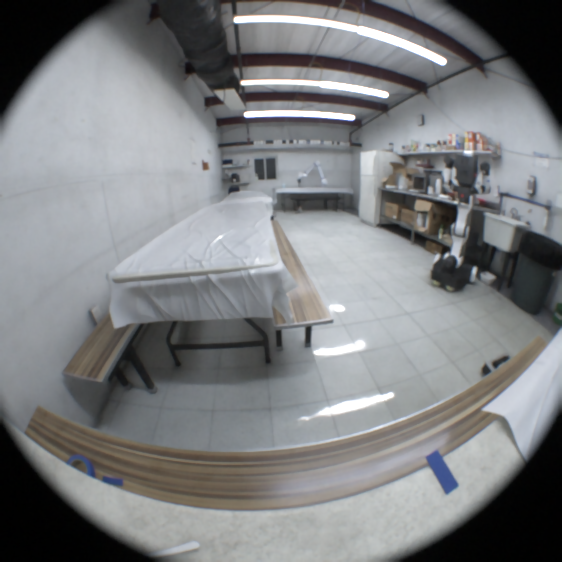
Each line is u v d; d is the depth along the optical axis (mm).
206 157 4153
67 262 793
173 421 870
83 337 853
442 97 2323
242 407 986
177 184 2534
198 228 1513
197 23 913
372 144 5176
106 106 921
